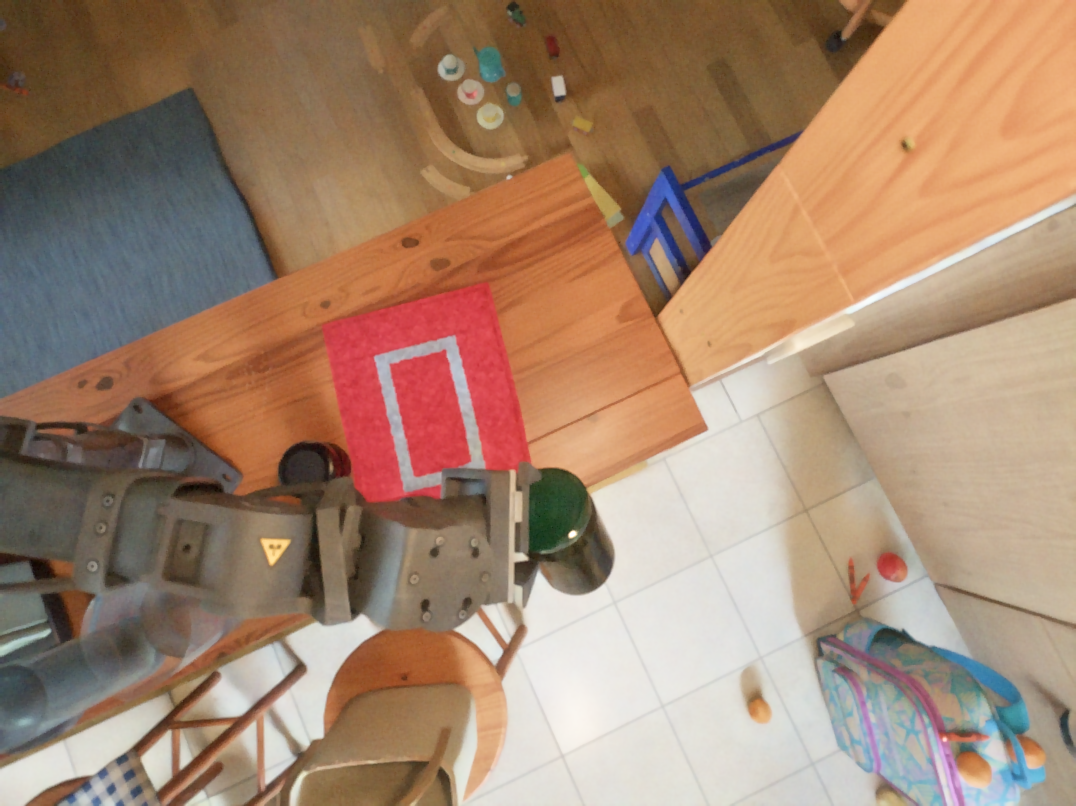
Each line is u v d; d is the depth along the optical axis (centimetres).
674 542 158.3
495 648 154.9
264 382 78.3
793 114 174.3
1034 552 108.8
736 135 173.5
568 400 77.9
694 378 75.9
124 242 169.0
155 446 65.1
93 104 175.2
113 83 176.0
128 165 172.0
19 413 77.9
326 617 32.2
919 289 110.2
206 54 177.2
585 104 174.8
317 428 77.5
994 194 25.1
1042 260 84.8
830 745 151.6
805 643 154.9
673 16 178.5
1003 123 23.4
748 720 152.4
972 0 22.5
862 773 150.7
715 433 162.2
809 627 155.4
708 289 58.9
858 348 136.6
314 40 177.7
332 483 35.4
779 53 176.8
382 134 173.8
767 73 176.0
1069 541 99.9
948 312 105.9
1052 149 22.1
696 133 173.6
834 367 150.0
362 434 76.9
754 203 43.6
